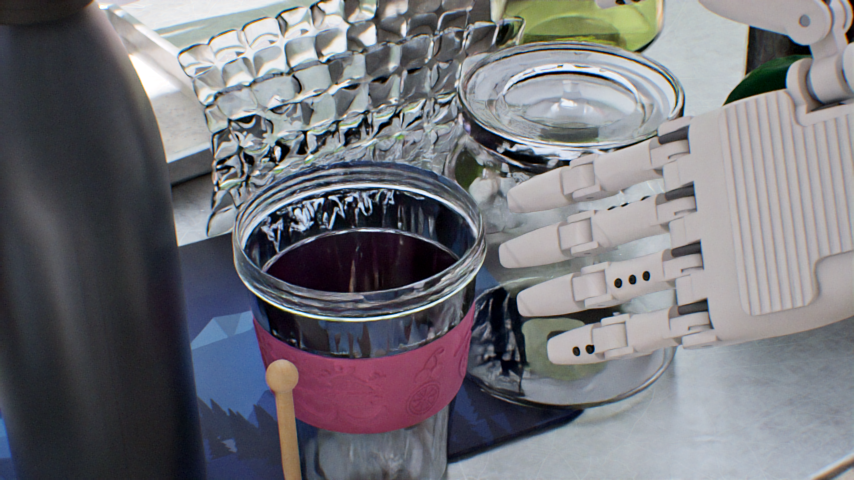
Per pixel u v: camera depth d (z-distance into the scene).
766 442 0.758
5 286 0.633
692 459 0.749
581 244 0.612
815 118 0.533
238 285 0.861
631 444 0.758
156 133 0.636
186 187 0.947
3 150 0.601
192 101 1.021
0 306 0.641
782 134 0.539
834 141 0.524
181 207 0.930
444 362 0.679
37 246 0.617
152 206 0.635
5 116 0.597
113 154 0.612
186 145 0.977
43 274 0.624
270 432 0.764
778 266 0.537
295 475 0.659
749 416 0.773
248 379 0.797
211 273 0.870
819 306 0.533
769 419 0.771
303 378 0.672
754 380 0.795
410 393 0.676
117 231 0.624
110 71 0.608
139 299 0.646
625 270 0.596
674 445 0.757
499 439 0.759
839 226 0.522
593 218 0.609
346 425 0.682
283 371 0.629
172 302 0.666
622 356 0.600
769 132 0.542
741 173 0.549
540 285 0.628
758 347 0.817
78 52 0.597
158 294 0.654
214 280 0.865
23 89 0.593
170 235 0.655
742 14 0.543
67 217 0.612
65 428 0.666
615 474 0.742
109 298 0.636
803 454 0.751
